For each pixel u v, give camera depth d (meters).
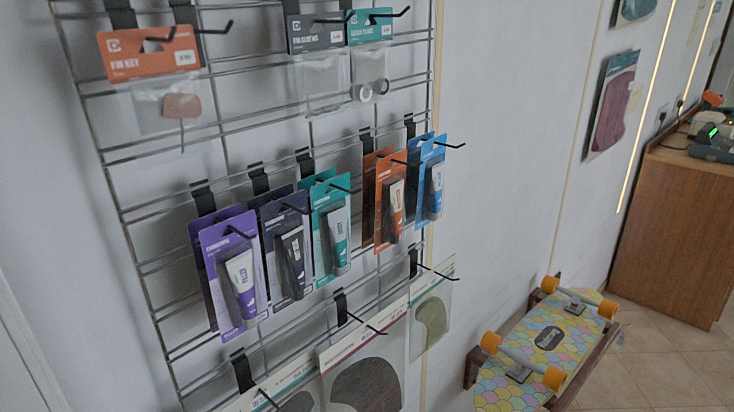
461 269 1.269
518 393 1.345
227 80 0.590
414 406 1.333
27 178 0.467
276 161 0.643
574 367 1.430
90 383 0.587
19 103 0.443
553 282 1.679
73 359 0.561
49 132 0.468
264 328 0.783
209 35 0.555
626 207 2.531
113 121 0.508
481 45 0.988
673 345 2.346
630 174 2.352
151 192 0.565
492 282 1.463
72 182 0.498
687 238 2.334
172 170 0.576
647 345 2.351
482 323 1.514
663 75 2.196
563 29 1.252
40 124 0.460
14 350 0.460
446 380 1.446
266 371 0.772
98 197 0.522
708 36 2.653
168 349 0.656
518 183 1.363
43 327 0.524
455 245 1.197
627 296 2.677
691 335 2.406
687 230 2.321
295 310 0.826
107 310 0.572
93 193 0.517
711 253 2.279
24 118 0.449
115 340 0.593
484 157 1.158
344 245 0.694
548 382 1.293
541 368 1.336
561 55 1.296
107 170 0.489
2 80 0.428
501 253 1.441
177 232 0.608
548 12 1.159
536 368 1.340
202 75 0.528
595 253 2.349
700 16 2.353
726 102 4.008
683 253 2.373
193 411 0.727
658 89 2.213
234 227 0.543
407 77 0.789
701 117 2.420
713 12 2.546
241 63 0.597
